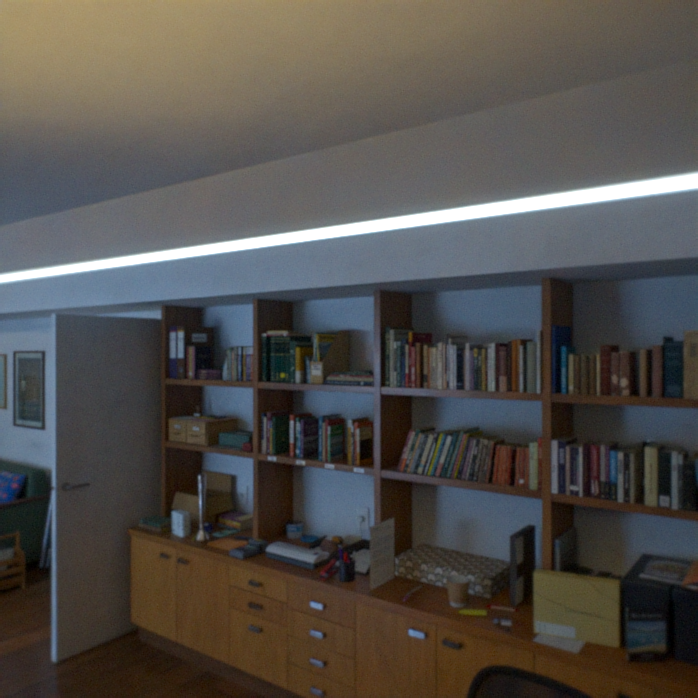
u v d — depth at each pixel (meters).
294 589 3.157
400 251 2.748
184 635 3.668
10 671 3.627
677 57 1.542
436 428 3.295
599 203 2.248
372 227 0.587
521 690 1.648
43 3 1.296
